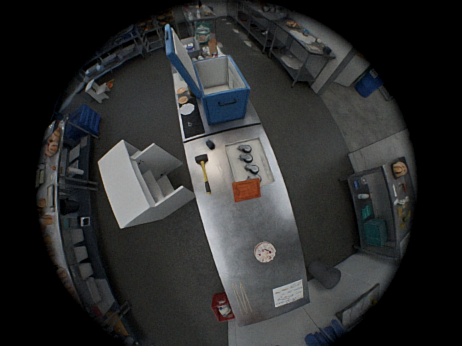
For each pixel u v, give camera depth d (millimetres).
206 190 910
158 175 1633
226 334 1478
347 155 1914
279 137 1943
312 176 1854
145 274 1639
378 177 1388
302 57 1898
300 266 847
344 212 1768
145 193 992
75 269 1193
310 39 1307
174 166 1704
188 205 1798
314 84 2019
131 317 1486
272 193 929
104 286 1308
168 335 1451
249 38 2433
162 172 1630
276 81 2139
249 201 922
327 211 1775
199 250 1710
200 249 1712
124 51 2091
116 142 1957
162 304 1562
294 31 1337
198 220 1770
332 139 1955
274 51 2012
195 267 1672
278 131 1959
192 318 1530
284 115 2008
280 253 866
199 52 1178
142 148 1927
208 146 953
